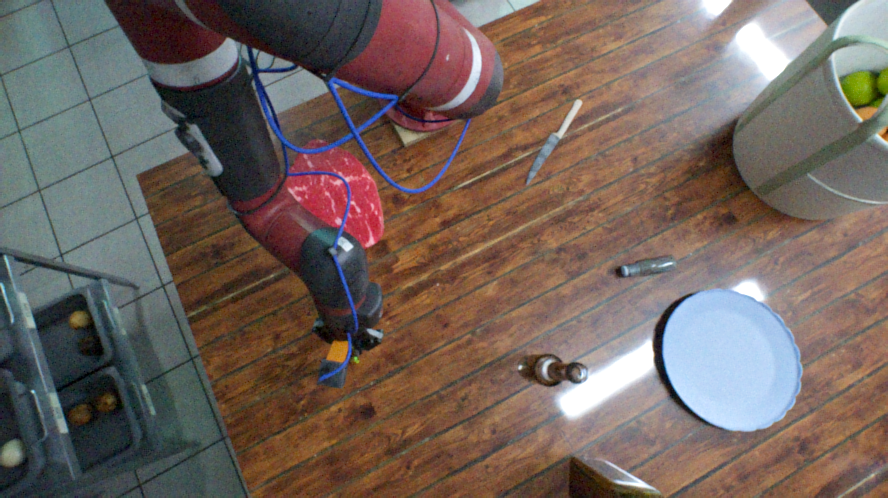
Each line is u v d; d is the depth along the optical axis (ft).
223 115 1.534
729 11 3.617
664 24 3.583
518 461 2.736
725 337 2.916
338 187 3.146
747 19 3.596
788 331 2.869
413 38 1.293
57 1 6.550
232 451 4.947
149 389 5.119
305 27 0.999
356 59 1.179
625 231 3.125
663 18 3.598
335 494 2.688
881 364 2.887
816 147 2.567
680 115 3.366
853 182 2.550
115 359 4.573
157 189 3.207
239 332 2.941
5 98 6.121
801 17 3.602
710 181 3.224
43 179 5.804
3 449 3.199
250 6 0.915
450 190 3.205
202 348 2.914
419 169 3.248
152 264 5.505
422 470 2.723
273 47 1.027
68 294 4.538
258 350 2.911
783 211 3.141
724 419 2.756
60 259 5.521
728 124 3.346
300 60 1.090
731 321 2.944
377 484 2.702
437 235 3.117
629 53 3.510
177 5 0.998
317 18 0.999
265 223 2.066
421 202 3.181
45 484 3.249
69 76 6.213
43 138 5.960
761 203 3.180
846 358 2.897
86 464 4.310
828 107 2.408
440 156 3.276
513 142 3.306
